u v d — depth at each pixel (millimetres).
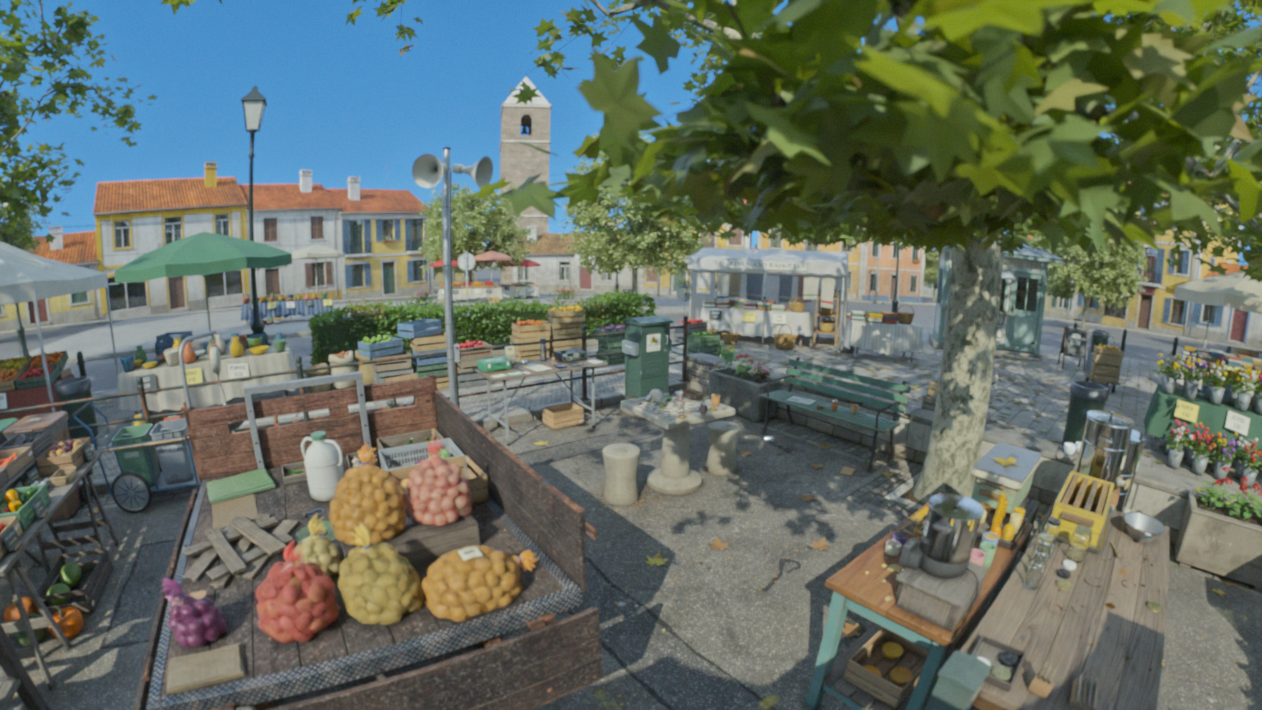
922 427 4868
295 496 2380
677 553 3513
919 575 1713
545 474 4768
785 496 4352
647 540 3683
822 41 692
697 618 2816
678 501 4293
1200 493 2650
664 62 1302
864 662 2090
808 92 881
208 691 1068
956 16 464
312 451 2327
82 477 2241
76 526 2444
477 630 1609
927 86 488
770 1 1140
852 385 5376
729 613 2853
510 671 1615
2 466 1803
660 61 1313
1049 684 1068
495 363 5462
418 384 3198
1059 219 1635
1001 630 1404
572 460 5111
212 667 1145
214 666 1152
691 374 7706
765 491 4458
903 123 812
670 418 4124
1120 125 769
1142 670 1041
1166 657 1803
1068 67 721
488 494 2612
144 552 2706
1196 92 517
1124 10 609
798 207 1916
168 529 3066
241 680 1153
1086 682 1054
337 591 1690
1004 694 1129
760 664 2416
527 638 1646
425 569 1911
